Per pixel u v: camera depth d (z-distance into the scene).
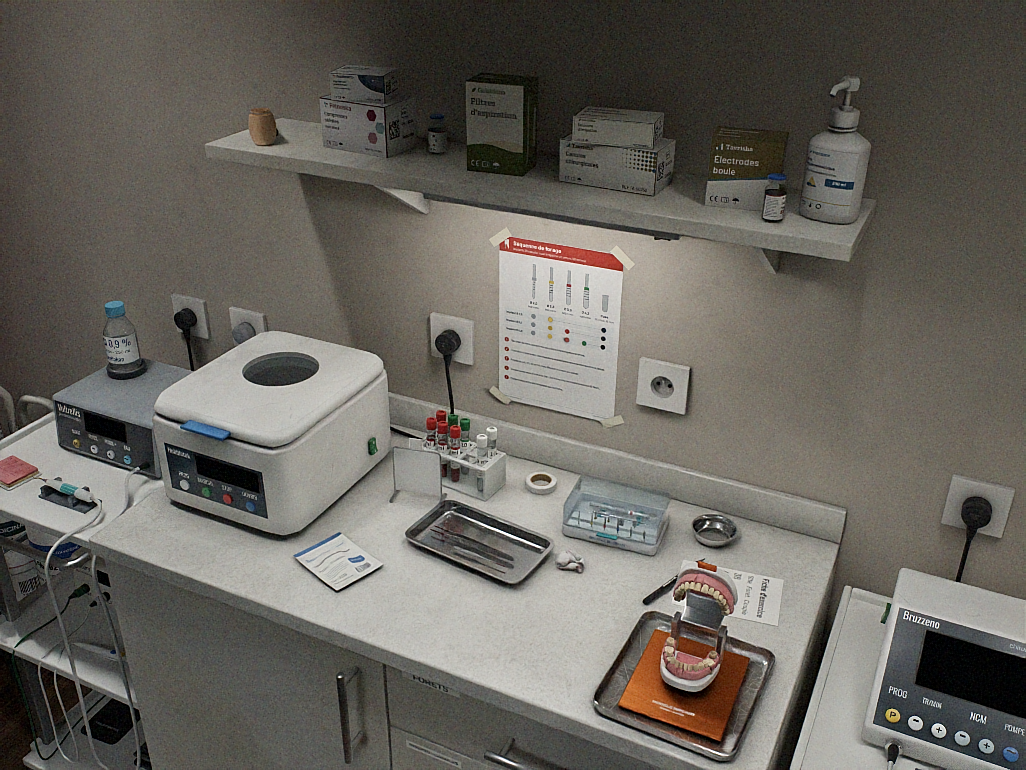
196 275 1.956
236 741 1.660
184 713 1.695
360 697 1.458
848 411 1.475
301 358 1.699
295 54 1.638
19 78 1.941
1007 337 1.331
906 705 1.272
